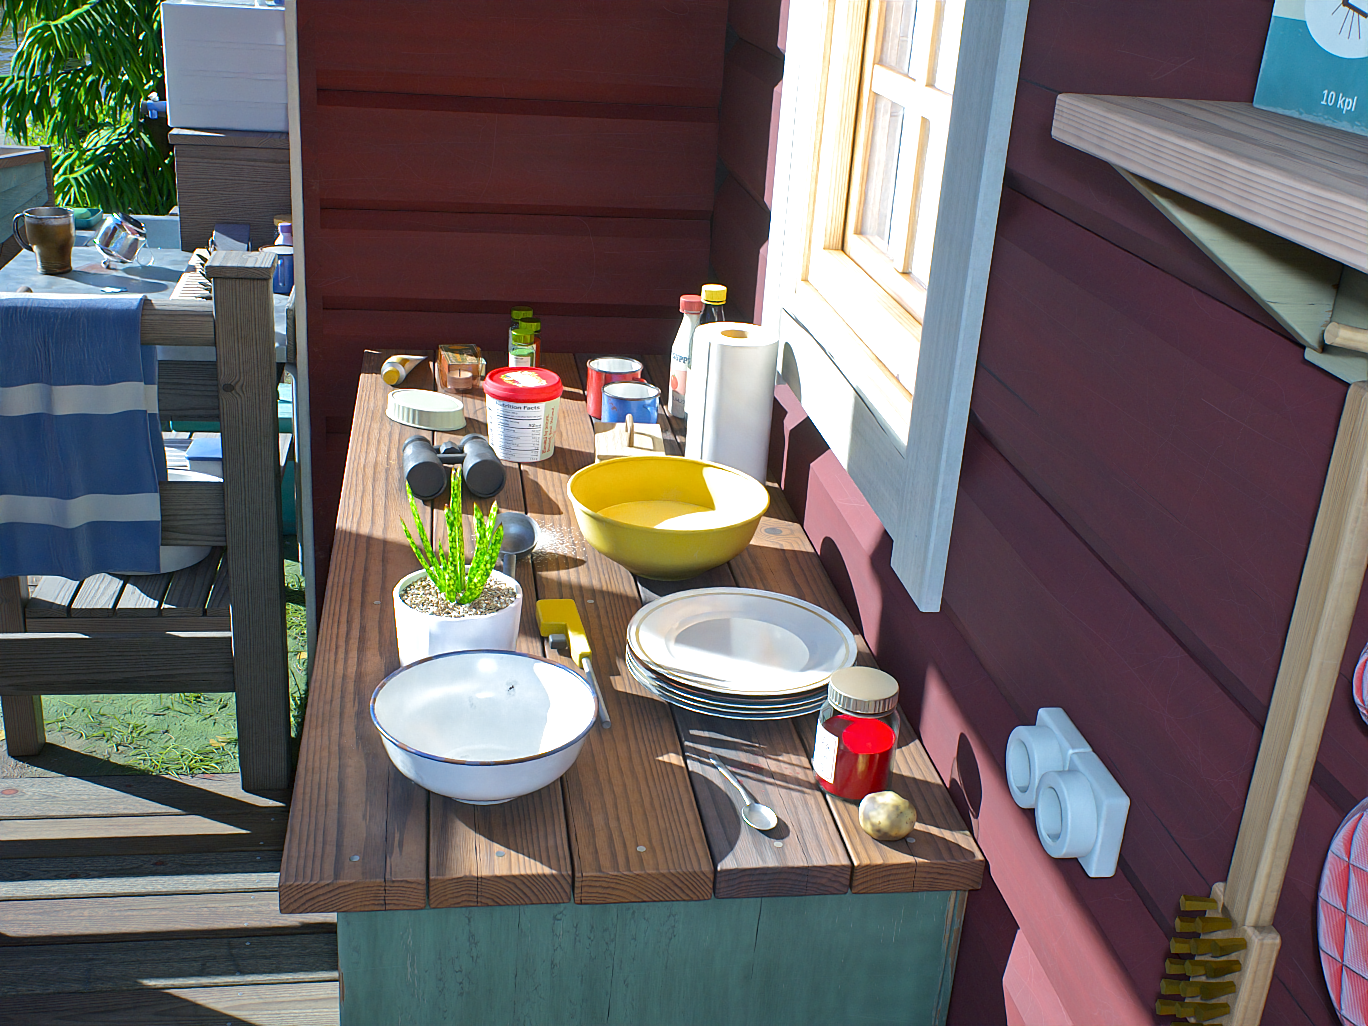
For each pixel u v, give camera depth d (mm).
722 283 2665
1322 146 610
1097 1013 1110
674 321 2776
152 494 2649
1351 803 818
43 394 2562
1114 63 1087
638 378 2325
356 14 2466
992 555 1321
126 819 2810
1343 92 664
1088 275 1147
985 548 1338
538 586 1784
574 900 1282
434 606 1497
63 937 2494
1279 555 874
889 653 1628
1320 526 719
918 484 1467
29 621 2875
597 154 2614
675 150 2631
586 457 2196
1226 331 963
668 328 2772
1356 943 677
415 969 1310
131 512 2662
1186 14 983
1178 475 994
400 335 2688
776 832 1346
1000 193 1303
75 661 2789
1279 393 886
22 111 7062
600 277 2701
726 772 1423
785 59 2039
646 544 1740
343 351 2684
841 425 1760
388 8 2470
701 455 2038
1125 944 1077
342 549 1843
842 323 1838
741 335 2039
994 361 1323
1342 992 687
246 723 2862
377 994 1314
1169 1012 841
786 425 2118
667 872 1283
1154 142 633
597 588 1789
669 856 1302
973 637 1368
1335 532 707
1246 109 719
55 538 2652
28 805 2830
